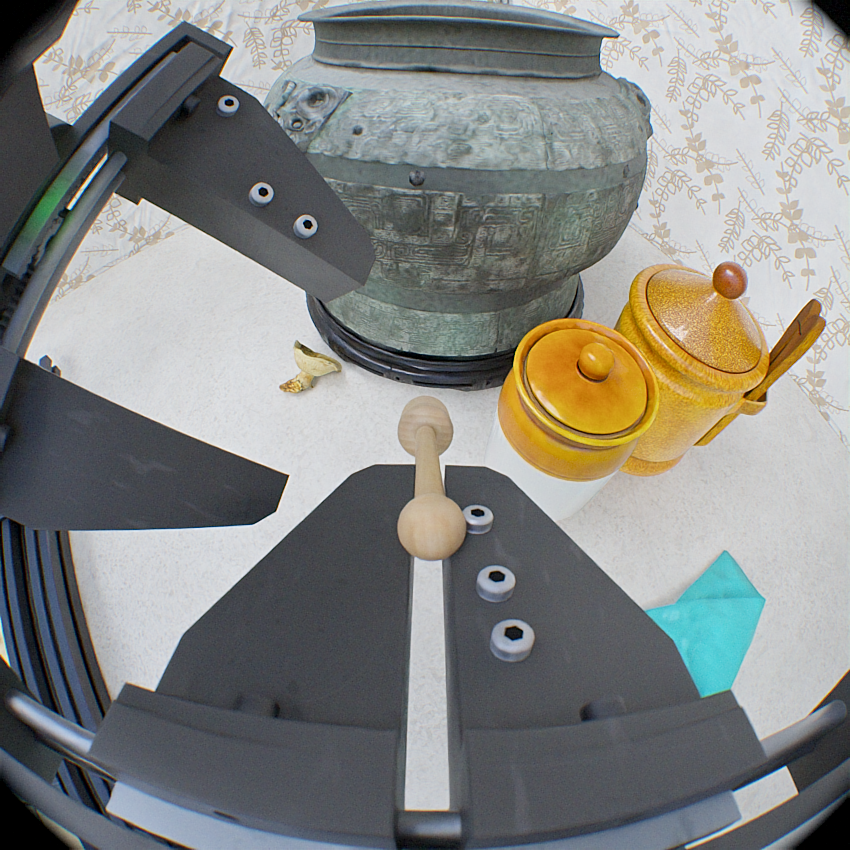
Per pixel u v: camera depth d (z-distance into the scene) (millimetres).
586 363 247
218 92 83
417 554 72
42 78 260
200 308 505
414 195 236
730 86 335
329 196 108
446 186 231
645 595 331
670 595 329
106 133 67
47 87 277
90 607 301
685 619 294
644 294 287
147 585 321
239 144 90
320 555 72
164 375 447
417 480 97
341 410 426
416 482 96
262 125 93
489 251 267
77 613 284
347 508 87
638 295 286
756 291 473
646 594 331
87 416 72
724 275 239
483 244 262
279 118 234
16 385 60
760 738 241
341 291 124
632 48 416
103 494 74
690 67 364
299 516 367
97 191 72
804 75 234
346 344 431
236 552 346
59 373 444
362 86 215
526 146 216
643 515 371
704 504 376
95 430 73
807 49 205
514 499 91
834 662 266
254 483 98
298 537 77
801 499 374
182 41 74
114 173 74
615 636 55
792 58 232
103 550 333
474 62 203
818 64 207
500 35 187
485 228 251
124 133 66
